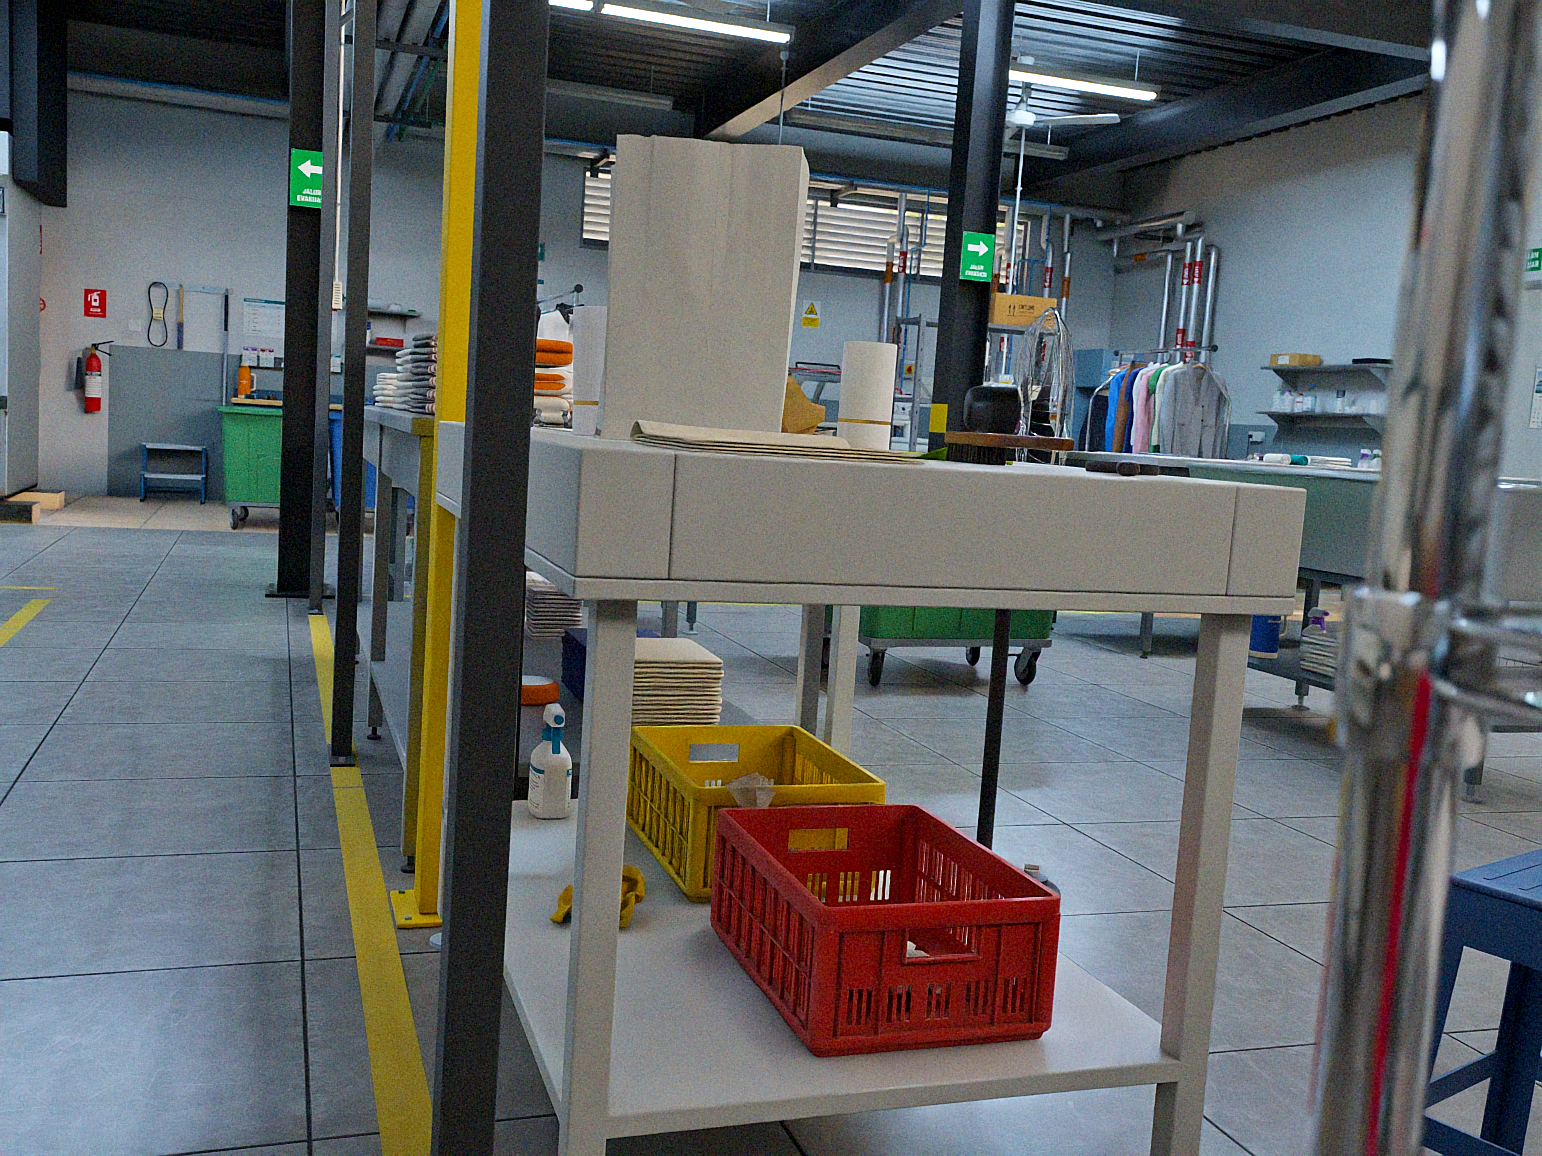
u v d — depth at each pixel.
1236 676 1.583
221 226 11.522
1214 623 1.581
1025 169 13.493
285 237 11.684
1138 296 13.817
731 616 6.852
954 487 1.410
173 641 5.199
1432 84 0.319
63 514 9.686
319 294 5.964
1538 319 11.525
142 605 5.987
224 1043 2.049
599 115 12.377
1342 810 0.339
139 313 11.408
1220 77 10.333
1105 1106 2.034
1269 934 2.813
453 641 2.395
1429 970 0.330
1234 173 12.499
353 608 3.637
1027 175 13.453
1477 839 3.655
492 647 1.251
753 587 1.355
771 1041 1.597
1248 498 1.524
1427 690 0.318
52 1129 1.794
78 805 3.141
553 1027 1.596
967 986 1.771
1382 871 0.328
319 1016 2.156
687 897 2.043
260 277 11.660
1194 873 1.603
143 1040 2.045
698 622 6.574
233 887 2.686
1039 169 13.244
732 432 1.597
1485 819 3.870
